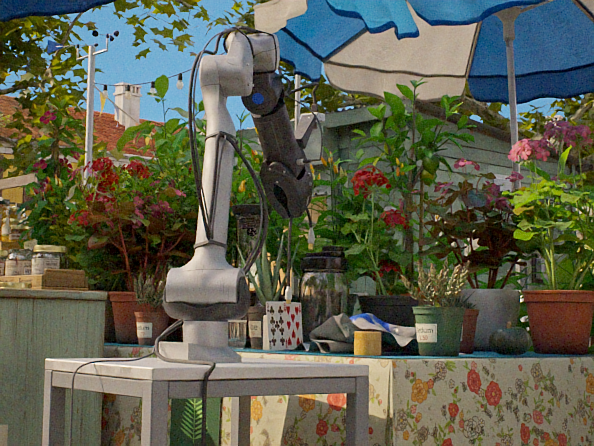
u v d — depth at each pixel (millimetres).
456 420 1729
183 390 1392
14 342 2027
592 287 2467
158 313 2259
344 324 1838
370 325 1880
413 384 1675
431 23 2787
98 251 2472
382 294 2191
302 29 4246
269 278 2123
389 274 2291
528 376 1864
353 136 10106
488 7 2829
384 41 4567
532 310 2115
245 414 1798
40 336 2063
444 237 2294
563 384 1924
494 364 1811
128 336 2378
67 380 1561
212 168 1652
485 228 2379
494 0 2839
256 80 1925
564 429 1892
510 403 1818
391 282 2265
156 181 2545
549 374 1903
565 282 2589
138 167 2552
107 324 2494
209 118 1687
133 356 2170
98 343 2145
